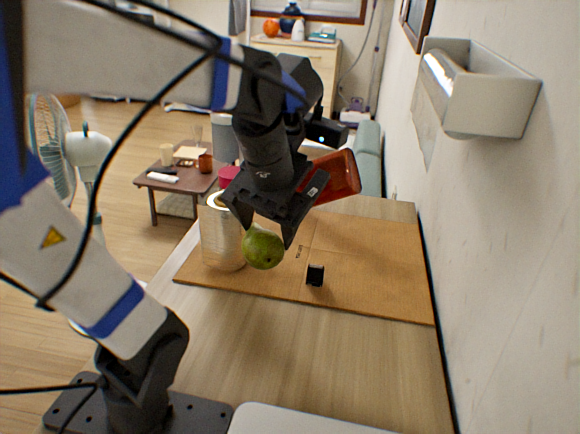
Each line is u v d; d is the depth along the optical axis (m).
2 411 1.363
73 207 2.514
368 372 0.536
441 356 0.601
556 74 0.372
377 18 3.893
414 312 0.633
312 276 0.660
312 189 0.537
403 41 2.090
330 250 0.765
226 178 0.741
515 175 0.429
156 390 0.401
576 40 0.346
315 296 0.652
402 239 0.813
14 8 0.200
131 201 2.619
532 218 0.376
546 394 0.313
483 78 0.404
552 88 0.376
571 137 0.330
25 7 0.213
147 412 0.419
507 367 0.384
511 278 0.402
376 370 0.539
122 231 2.316
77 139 1.379
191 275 0.679
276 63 0.392
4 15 0.197
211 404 0.472
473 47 0.654
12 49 0.204
